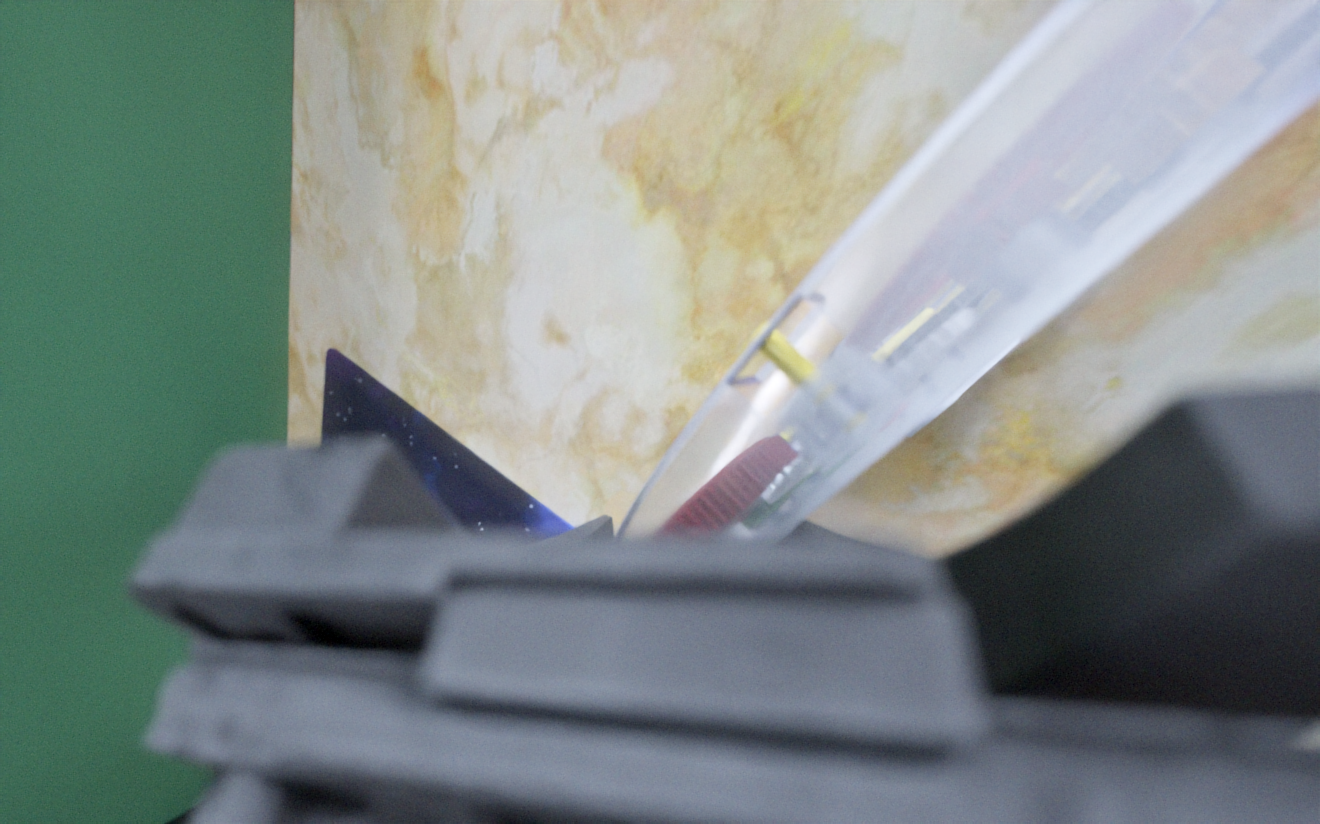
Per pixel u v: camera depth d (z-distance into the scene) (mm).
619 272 270
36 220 304
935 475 223
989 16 170
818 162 208
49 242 314
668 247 252
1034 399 197
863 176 202
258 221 385
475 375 351
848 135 200
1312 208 149
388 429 420
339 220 371
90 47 279
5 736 505
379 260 363
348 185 354
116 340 369
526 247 295
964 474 217
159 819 780
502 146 281
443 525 56
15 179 289
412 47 290
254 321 428
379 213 348
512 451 357
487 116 280
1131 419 184
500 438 359
